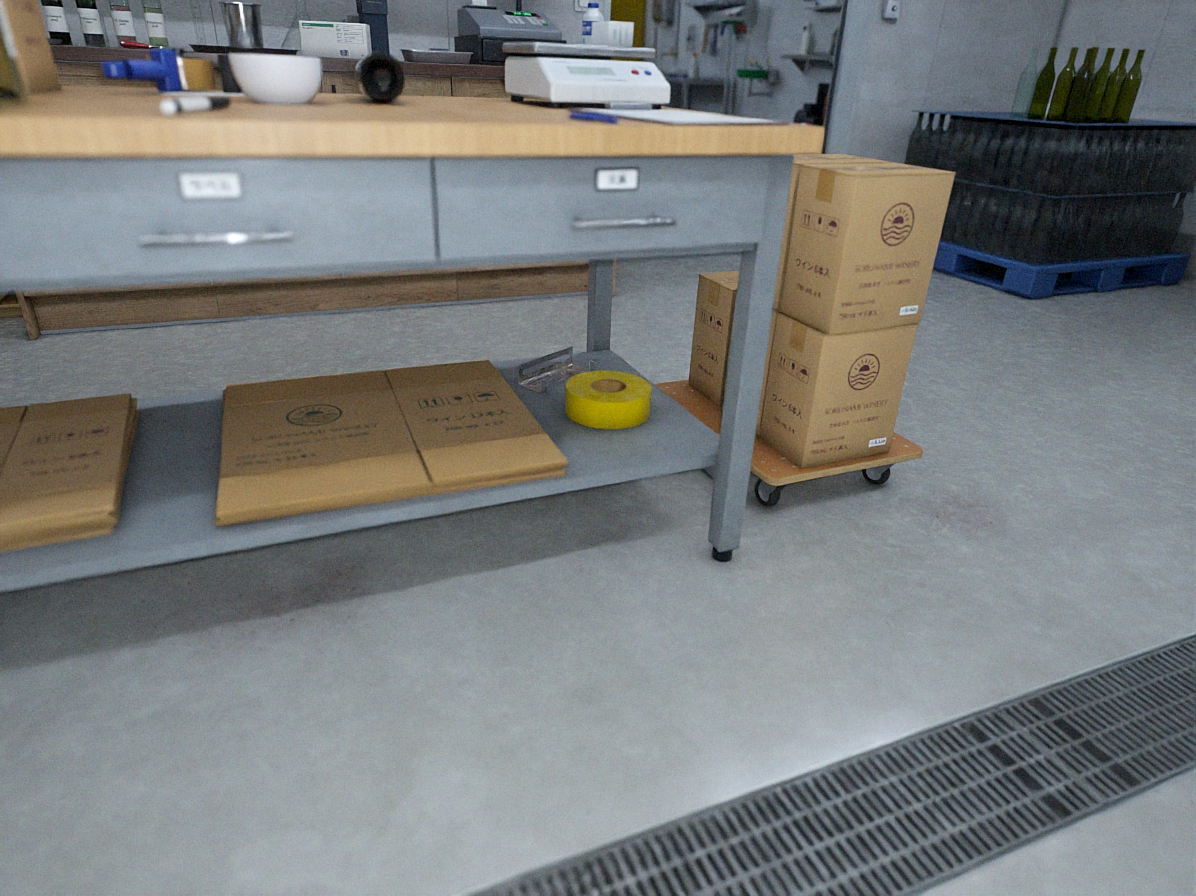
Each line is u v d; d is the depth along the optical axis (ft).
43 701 4.080
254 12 9.489
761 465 5.929
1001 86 15.427
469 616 4.813
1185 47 13.442
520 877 3.290
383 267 3.692
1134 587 5.367
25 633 4.541
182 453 4.929
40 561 3.853
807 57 21.123
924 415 7.964
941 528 5.970
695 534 5.760
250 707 4.086
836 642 4.723
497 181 3.665
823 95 20.987
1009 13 14.780
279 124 3.147
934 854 3.466
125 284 3.305
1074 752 4.027
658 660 4.519
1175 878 3.415
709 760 3.880
